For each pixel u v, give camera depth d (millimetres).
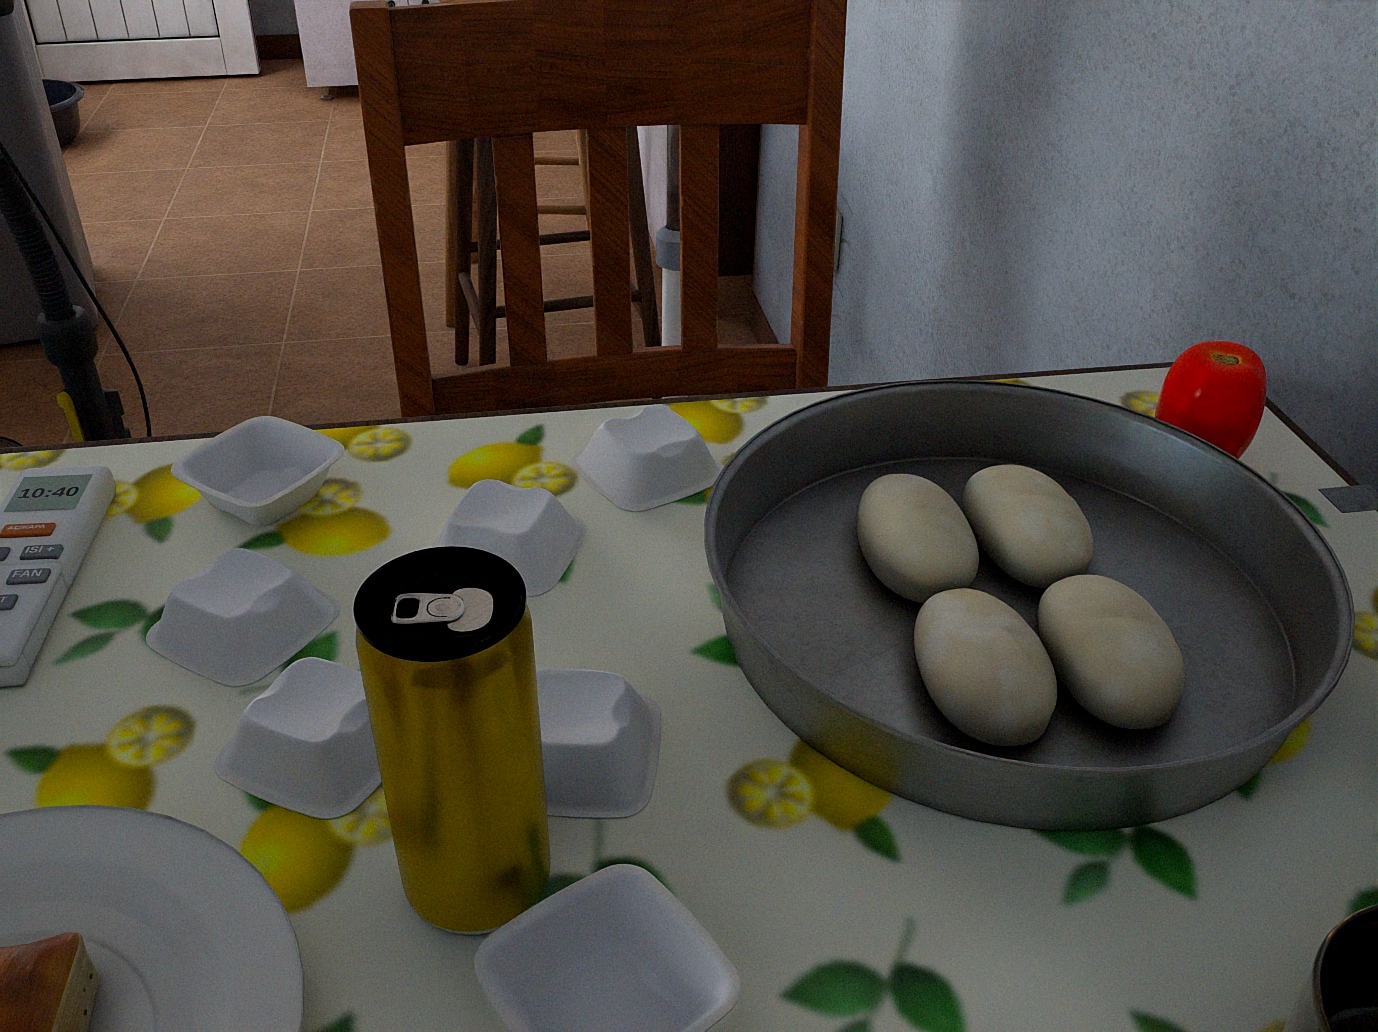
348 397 2185
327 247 2711
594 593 578
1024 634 512
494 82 928
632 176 1887
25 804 468
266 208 2888
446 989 408
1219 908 439
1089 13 1013
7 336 2290
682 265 1037
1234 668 540
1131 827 469
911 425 663
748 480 604
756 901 439
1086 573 594
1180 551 609
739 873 449
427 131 927
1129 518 632
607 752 467
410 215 945
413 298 976
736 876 448
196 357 2296
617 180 994
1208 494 612
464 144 2010
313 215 2857
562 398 1072
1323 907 440
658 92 961
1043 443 662
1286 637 557
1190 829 468
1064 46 1061
